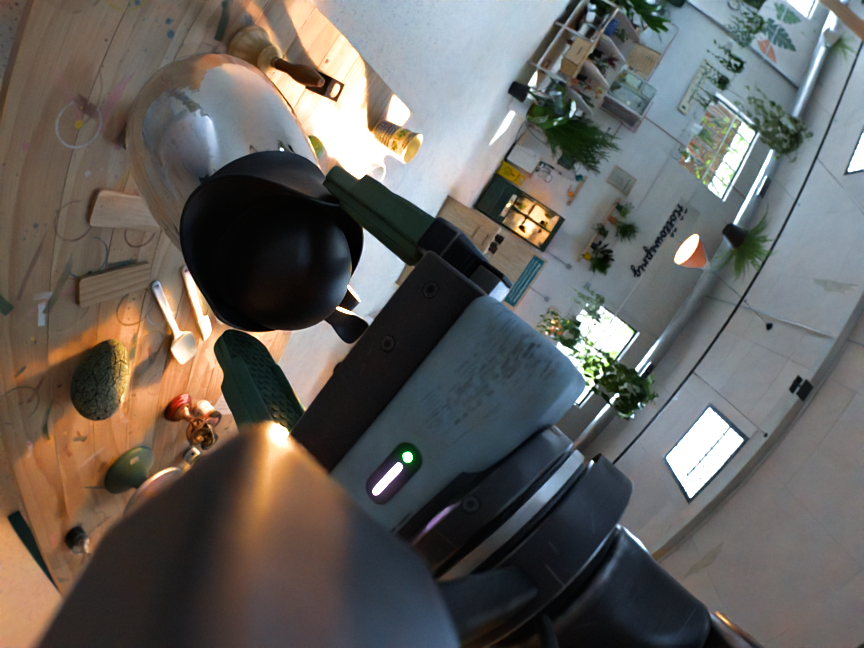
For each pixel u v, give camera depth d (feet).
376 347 0.304
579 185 22.371
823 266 11.226
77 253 1.086
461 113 10.874
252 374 0.471
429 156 11.010
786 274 13.833
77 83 0.712
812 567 5.666
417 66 6.815
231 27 1.118
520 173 22.330
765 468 9.771
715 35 17.385
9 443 0.994
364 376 0.302
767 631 5.565
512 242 17.345
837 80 12.877
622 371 11.302
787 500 7.987
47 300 1.021
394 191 10.404
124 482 1.969
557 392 0.232
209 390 2.821
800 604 5.263
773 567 6.886
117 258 1.320
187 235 0.359
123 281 1.397
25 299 0.909
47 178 0.798
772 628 5.499
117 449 1.905
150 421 2.178
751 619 6.298
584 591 0.190
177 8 0.851
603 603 0.181
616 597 0.183
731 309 17.615
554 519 0.197
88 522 1.792
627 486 0.233
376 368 0.299
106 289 1.312
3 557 2.649
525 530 0.207
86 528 1.783
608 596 0.184
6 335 0.865
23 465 1.105
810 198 13.612
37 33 0.497
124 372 1.444
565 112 12.968
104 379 1.327
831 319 9.747
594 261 22.581
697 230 20.974
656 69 19.345
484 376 0.251
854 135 10.767
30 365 1.031
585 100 13.871
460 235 0.330
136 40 0.805
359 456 0.281
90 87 0.765
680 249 14.959
